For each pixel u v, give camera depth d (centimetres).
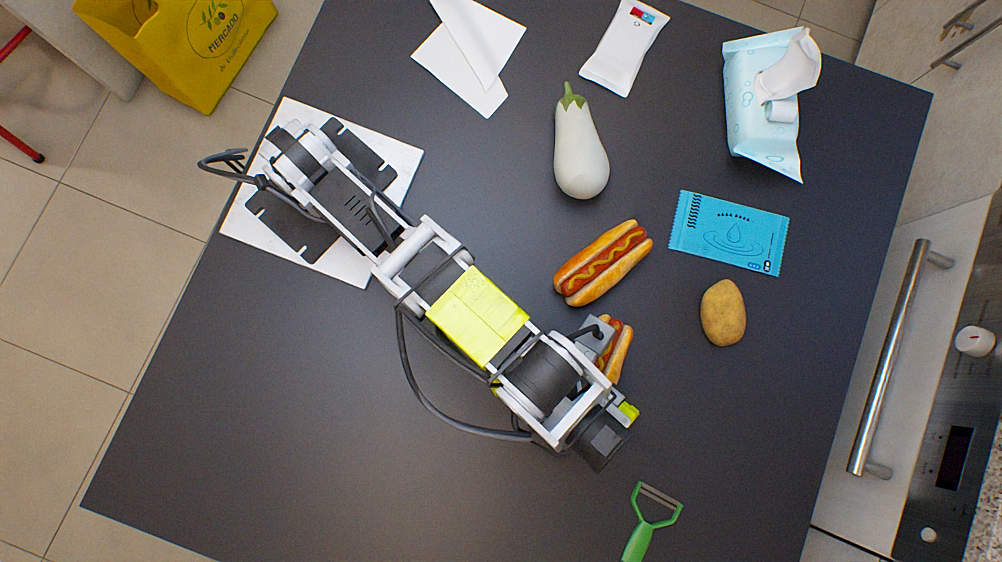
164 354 76.2
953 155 103.8
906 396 89.3
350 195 63.8
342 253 78.2
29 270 154.8
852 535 88.6
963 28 116.8
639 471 76.2
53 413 149.5
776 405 78.1
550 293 79.3
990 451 69.6
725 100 83.0
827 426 78.0
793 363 79.1
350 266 78.0
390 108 82.5
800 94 85.1
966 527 71.0
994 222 86.1
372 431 75.7
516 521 74.7
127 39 132.2
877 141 84.4
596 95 83.9
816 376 78.9
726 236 80.9
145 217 158.2
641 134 83.3
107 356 152.2
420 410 76.3
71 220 157.2
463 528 74.3
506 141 82.4
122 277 155.4
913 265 91.0
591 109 83.6
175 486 73.8
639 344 78.7
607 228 81.0
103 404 150.3
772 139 78.5
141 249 156.7
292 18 168.3
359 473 74.9
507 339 51.7
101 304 154.1
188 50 143.3
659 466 76.4
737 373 78.6
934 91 117.5
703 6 173.7
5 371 150.7
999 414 72.8
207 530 73.2
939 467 78.1
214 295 77.6
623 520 75.2
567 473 75.8
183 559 145.4
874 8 161.3
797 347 79.4
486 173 81.6
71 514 146.1
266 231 78.3
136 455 74.2
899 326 89.0
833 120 84.7
